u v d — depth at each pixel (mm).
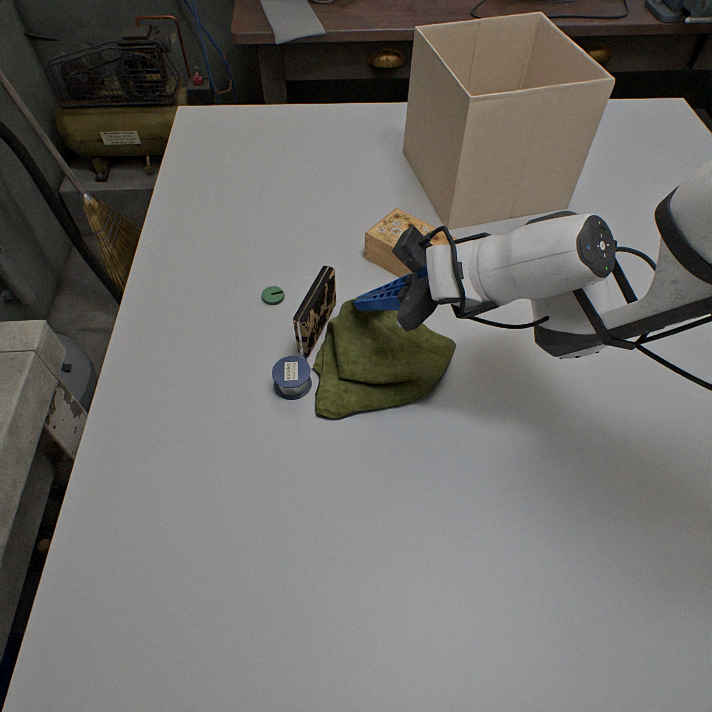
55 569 690
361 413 831
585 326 651
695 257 485
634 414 834
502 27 1082
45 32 1924
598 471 776
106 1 1862
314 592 675
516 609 665
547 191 1081
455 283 640
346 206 1132
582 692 614
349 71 1519
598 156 1249
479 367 885
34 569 1436
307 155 1242
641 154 1255
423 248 699
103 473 769
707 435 813
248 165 1217
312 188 1168
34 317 1873
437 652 637
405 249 681
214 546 708
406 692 612
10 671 1246
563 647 641
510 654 636
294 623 654
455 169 992
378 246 990
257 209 1124
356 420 824
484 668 627
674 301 531
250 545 710
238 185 1172
